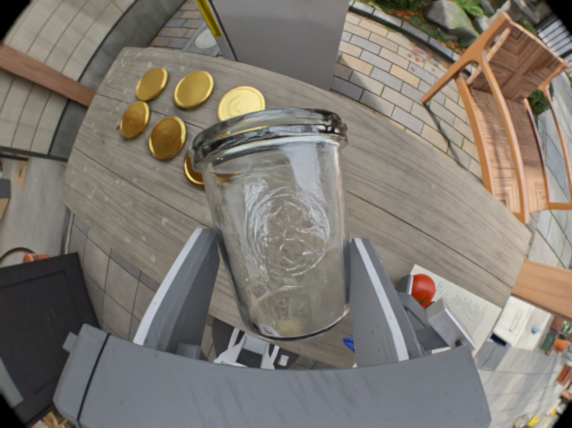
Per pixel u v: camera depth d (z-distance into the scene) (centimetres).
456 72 67.2
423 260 35.2
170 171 37.0
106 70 91.7
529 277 32.3
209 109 36.2
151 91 35.6
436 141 104.7
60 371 65.4
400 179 35.0
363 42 104.3
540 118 91.6
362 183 35.4
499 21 29.3
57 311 84.8
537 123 93.1
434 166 34.5
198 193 36.8
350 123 35.1
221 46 64.0
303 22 52.9
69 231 119.5
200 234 8.8
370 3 98.9
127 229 37.9
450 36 93.8
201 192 36.8
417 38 99.7
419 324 24.6
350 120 35.1
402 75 104.1
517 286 35.5
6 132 40.3
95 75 85.7
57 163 118.8
